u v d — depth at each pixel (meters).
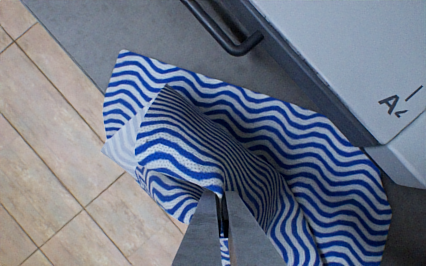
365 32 0.298
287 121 0.368
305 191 0.364
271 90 0.372
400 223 0.363
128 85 0.372
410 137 0.293
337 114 0.317
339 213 0.362
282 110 0.369
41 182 1.271
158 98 0.283
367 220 0.360
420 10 0.298
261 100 0.370
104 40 0.377
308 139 0.367
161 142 0.241
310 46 0.298
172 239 1.254
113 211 1.262
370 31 0.298
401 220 0.363
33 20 1.303
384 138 0.293
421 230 0.362
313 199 0.364
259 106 0.370
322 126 0.367
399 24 0.298
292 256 0.351
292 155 0.367
